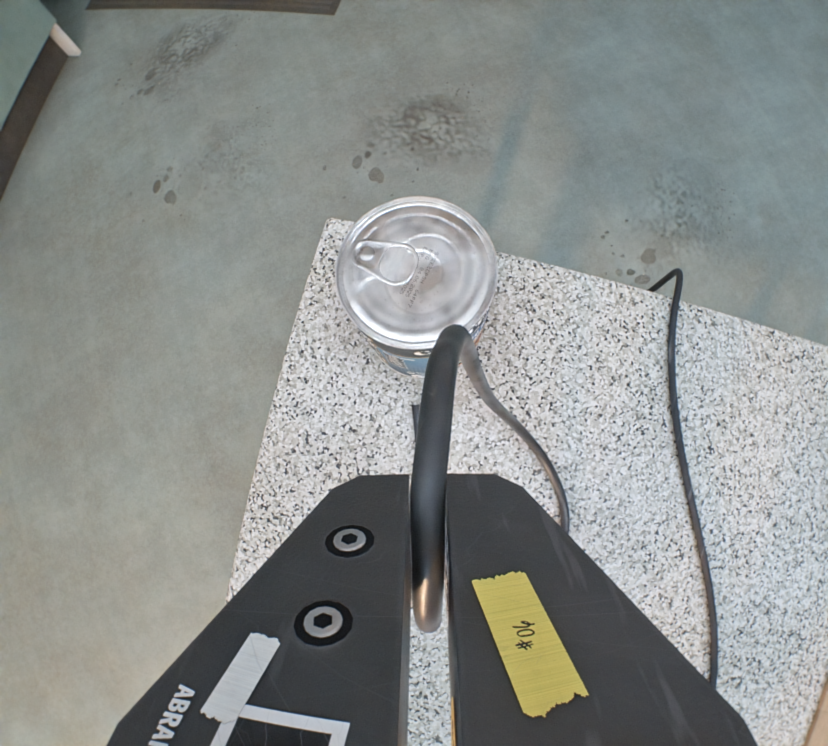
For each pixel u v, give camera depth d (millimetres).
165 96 1254
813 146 1143
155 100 1254
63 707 1054
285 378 372
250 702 52
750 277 1107
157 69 1270
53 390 1159
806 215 1120
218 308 1160
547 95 1191
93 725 1045
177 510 1105
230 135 1221
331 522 85
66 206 1227
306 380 371
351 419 366
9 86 1093
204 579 1082
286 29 1261
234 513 1098
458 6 1243
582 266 1129
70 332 1176
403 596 69
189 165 1217
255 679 55
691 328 362
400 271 264
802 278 1100
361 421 365
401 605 67
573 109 1183
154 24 1297
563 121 1179
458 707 55
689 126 1164
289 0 1271
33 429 1149
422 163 1180
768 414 350
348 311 262
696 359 359
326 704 52
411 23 1242
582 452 355
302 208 1181
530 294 371
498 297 372
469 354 160
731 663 328
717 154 1151
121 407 1143
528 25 1224
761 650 328
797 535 337
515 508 88
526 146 1174
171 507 1106
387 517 87
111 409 1144
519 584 70
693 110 1170
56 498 1123
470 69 1211
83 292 1188
